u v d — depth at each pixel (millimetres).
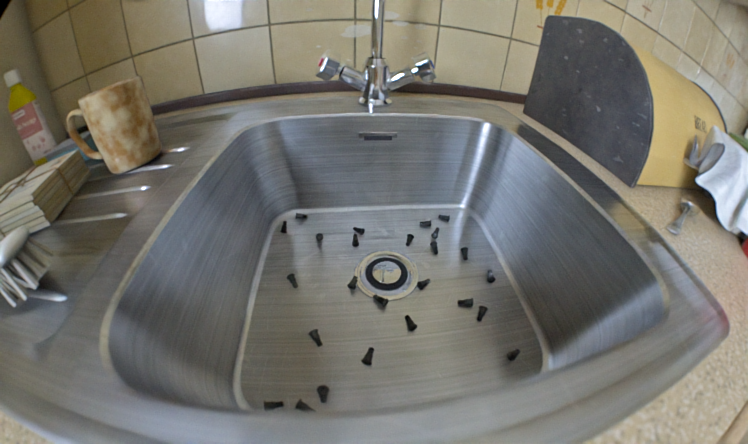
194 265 185
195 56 354
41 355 63
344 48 400
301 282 306
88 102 150
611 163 261
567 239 233
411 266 333
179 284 162
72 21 213
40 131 231
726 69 382
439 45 412
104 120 170
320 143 349
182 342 153
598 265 193
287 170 365
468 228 399
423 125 351
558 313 239
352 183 394
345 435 74
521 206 310
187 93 395
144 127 213
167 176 212
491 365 237
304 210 409
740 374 68
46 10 167
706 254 155
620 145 242
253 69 397
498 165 358
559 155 275
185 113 366
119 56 302
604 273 186
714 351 85
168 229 157
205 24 321
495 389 89
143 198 183
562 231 240
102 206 172
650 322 121
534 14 370
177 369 137
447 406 83
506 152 338
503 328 269
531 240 290
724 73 394
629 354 93
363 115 334
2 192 116
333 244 358
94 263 123
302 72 418
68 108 319
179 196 175
